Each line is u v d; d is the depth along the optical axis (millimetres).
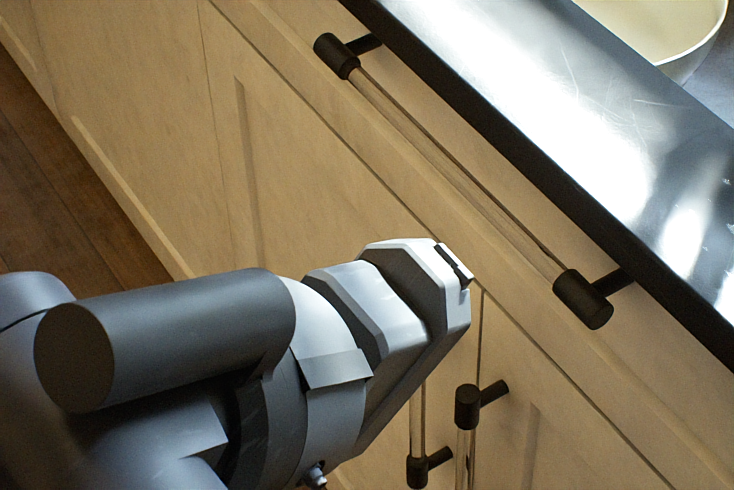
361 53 916
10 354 428
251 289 454
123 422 423
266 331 454
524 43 816
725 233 702
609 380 842
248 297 450
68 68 1833
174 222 1677
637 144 751
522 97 781
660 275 694
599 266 793
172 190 1618
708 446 784
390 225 1045
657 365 797
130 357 396
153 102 1525
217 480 433
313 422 495
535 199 826
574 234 803
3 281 443
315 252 1250
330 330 518
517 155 772
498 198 884
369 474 1403
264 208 1329
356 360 518
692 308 680
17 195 2054
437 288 567
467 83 792
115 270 1940
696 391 770
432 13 839
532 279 883
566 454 959
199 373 431
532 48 812
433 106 894
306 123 1109
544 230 848
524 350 930
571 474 966
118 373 392
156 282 1922
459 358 1038
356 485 1464
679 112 769
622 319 810
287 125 1150
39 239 1987
